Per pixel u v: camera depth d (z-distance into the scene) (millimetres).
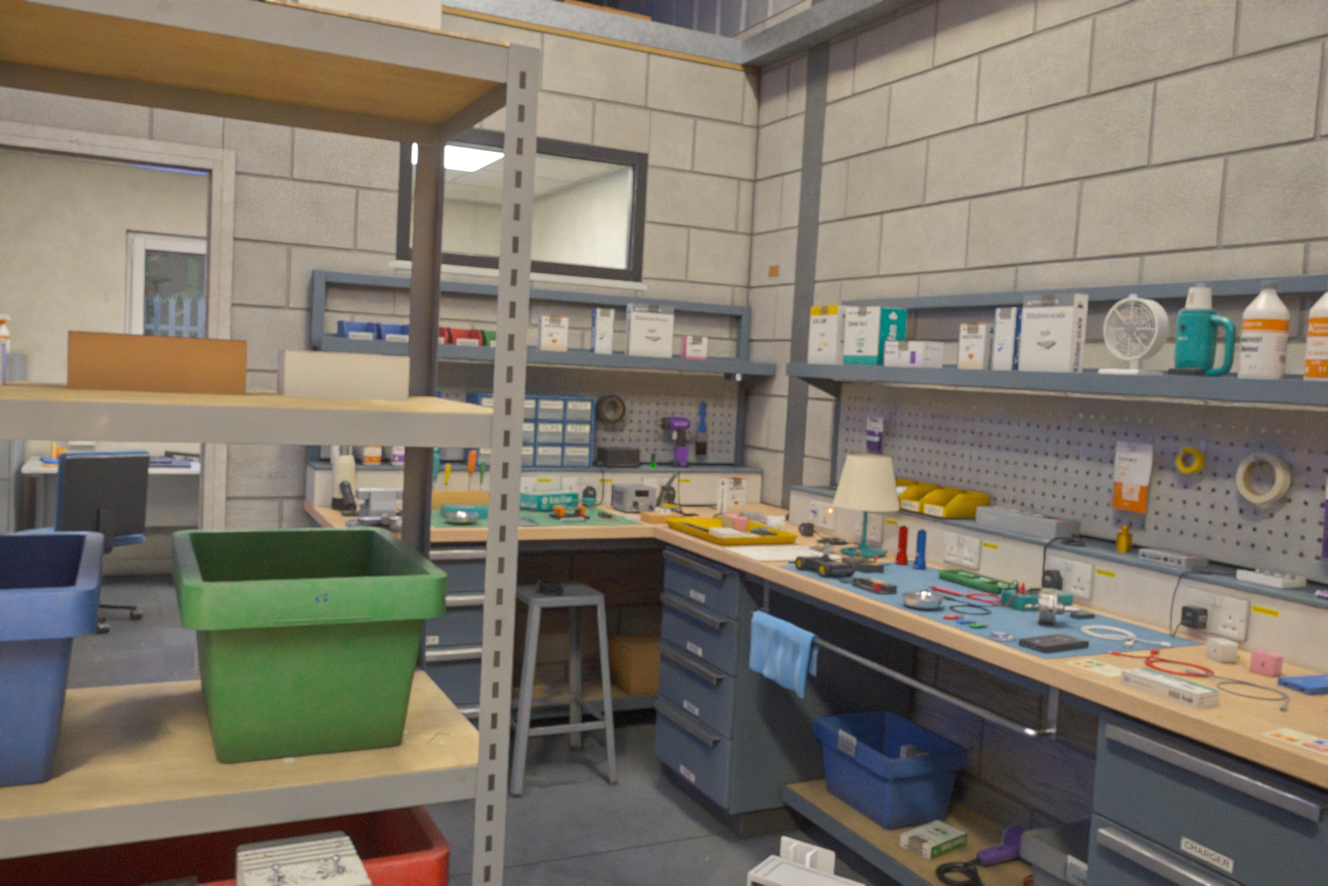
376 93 1484
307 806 1229
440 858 1340
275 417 1180
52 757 1191
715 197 4564
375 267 3976
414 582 1305
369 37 1191
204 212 6720
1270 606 2289
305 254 3867
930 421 3519
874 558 3033
